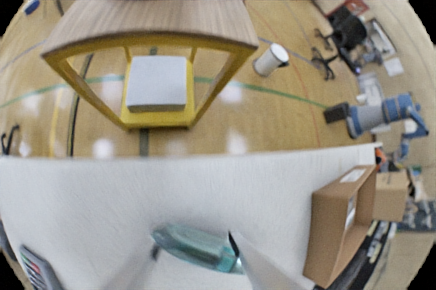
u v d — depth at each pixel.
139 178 0.122
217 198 0.145
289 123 1.198
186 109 0.749
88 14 0.110
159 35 0.166
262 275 0.053
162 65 0.629
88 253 0.086
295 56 1.439
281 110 1.183
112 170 0.114
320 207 0.176
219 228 0.141
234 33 0.194
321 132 1.386
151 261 0.073
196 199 0.138
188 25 0.168
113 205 0.109
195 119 0.664
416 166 0.869
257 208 0.160
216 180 0.147
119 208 0.111
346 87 2.060
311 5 2.938
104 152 0.700
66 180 0.092
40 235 0.057
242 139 1.010
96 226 0.098
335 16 1.355
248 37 0.203
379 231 0.291
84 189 0.100
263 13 1.416
